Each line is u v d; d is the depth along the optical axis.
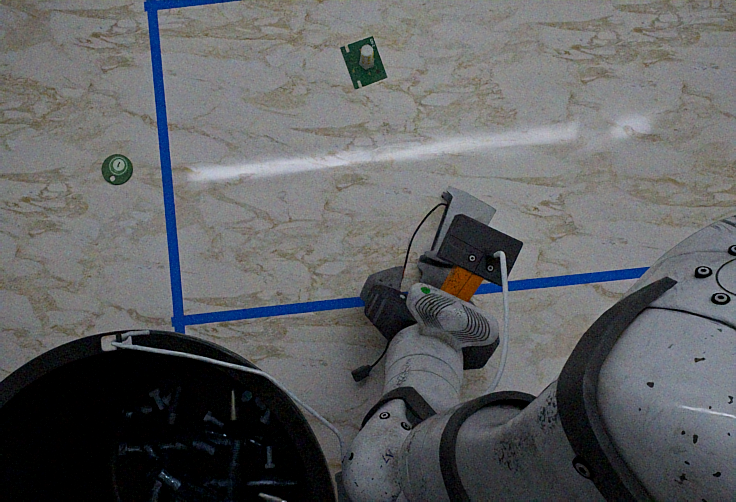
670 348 0.181
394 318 0.671
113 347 0.805
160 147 0.823
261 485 0.741
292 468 0.779
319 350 0.805
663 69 0.830
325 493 0.533
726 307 0.186
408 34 0.834
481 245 0.615
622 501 0.187
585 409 0.186
